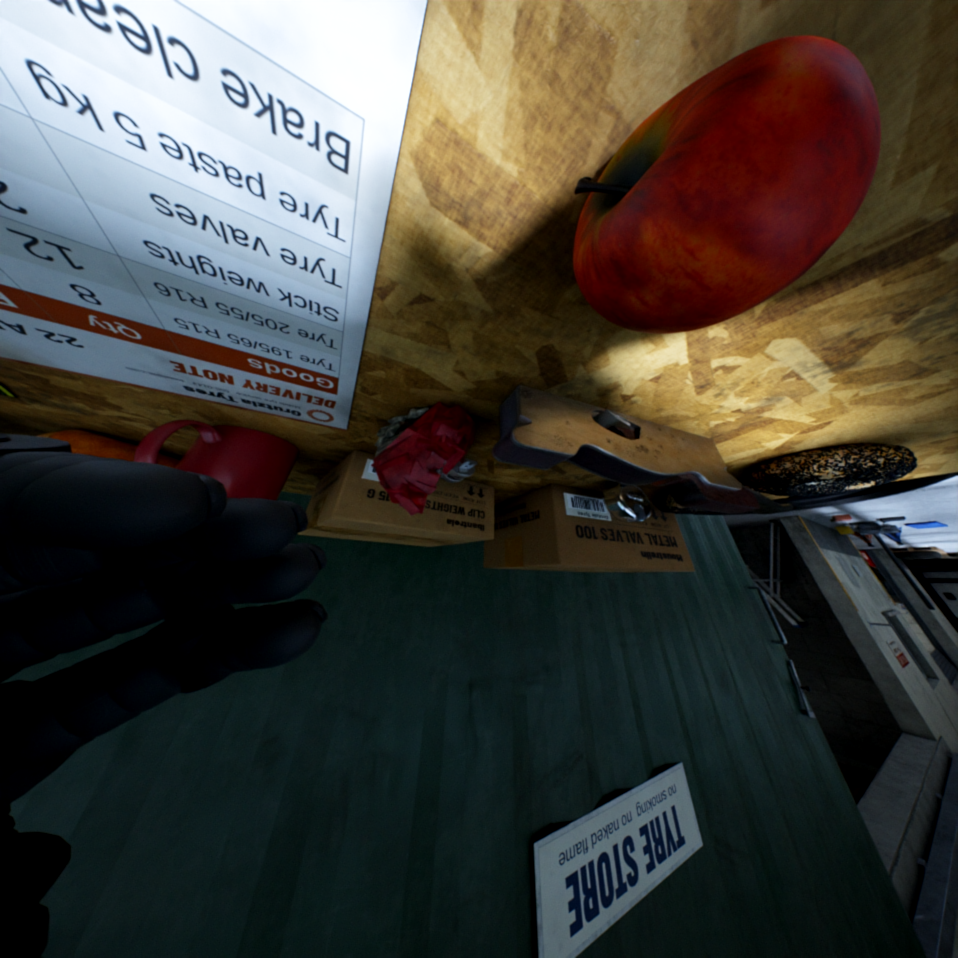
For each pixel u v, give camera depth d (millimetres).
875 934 838
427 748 500
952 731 2411
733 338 154
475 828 487
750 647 1220
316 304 139
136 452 195
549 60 73
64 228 110
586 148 87
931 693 2612
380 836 423
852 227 105
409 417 223
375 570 596
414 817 451
